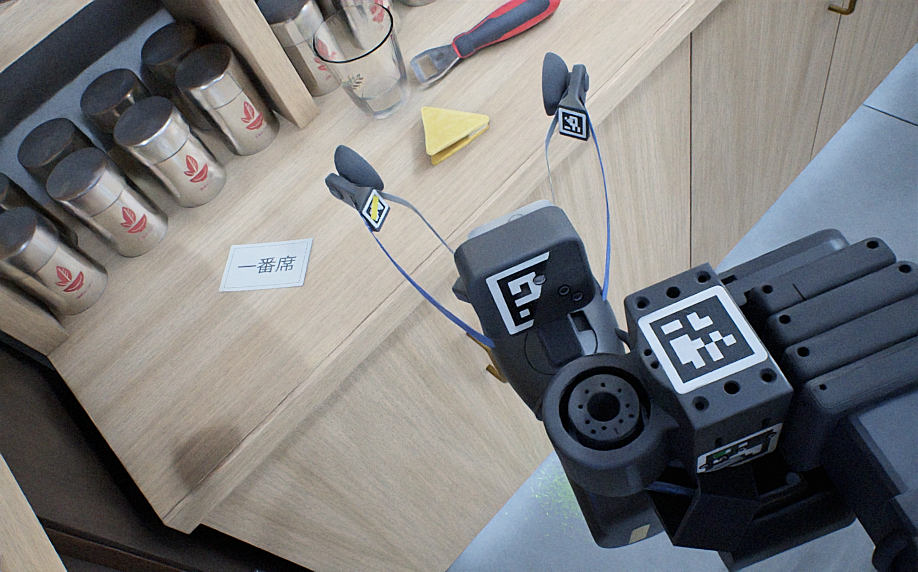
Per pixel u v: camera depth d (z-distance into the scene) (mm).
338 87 832
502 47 792
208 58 747
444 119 732
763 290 246
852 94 1337
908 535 199
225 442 631
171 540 654
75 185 699
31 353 770
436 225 691
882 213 1350
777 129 1162
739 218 1264
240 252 740
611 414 275
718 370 227
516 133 723
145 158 724
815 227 1372
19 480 511
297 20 749
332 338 657
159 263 765
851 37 1175
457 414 909
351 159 458
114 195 716
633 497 289
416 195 717
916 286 228
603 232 923
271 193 773
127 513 623
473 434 973
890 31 1297
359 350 666
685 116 911
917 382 212
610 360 263
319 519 809
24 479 519
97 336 735
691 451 242
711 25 834
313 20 764
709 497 254
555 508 1237
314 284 694
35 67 782
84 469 627
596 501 289
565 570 1183
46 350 735
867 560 1078
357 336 652
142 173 847
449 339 799
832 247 249
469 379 881
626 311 249
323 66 802
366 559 948
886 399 216
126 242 757
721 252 1294
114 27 816
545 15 778
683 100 884
